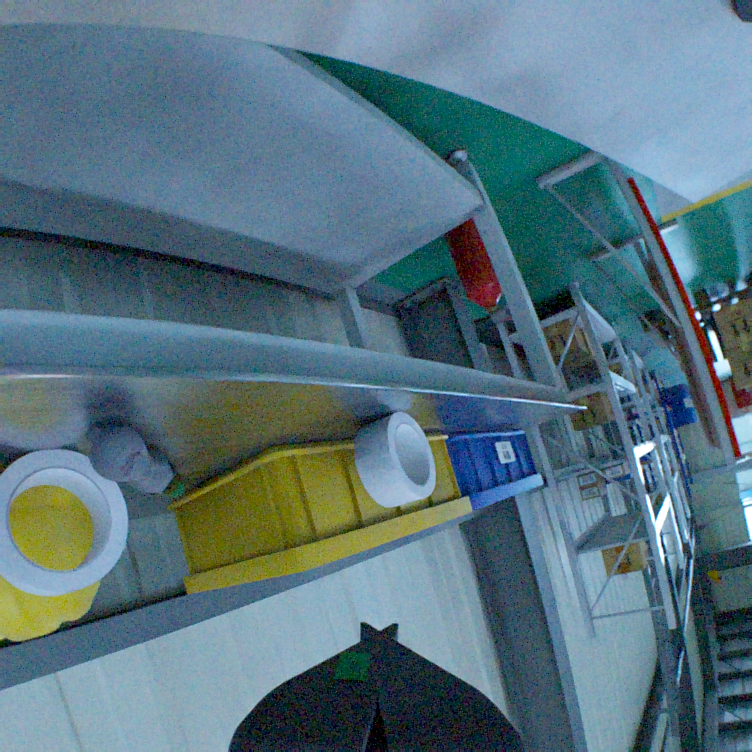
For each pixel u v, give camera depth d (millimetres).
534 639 2043
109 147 675
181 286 1316
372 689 87
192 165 788
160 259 1256
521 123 1110
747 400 10640
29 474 327
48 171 670
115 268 1163
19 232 950
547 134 1170
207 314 1370
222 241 1058
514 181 1391
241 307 1482
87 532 468
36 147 611
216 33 150
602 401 2725
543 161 1301
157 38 506
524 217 1635
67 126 598
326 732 69
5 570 312
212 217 960
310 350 456
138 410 327
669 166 309
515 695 2082
